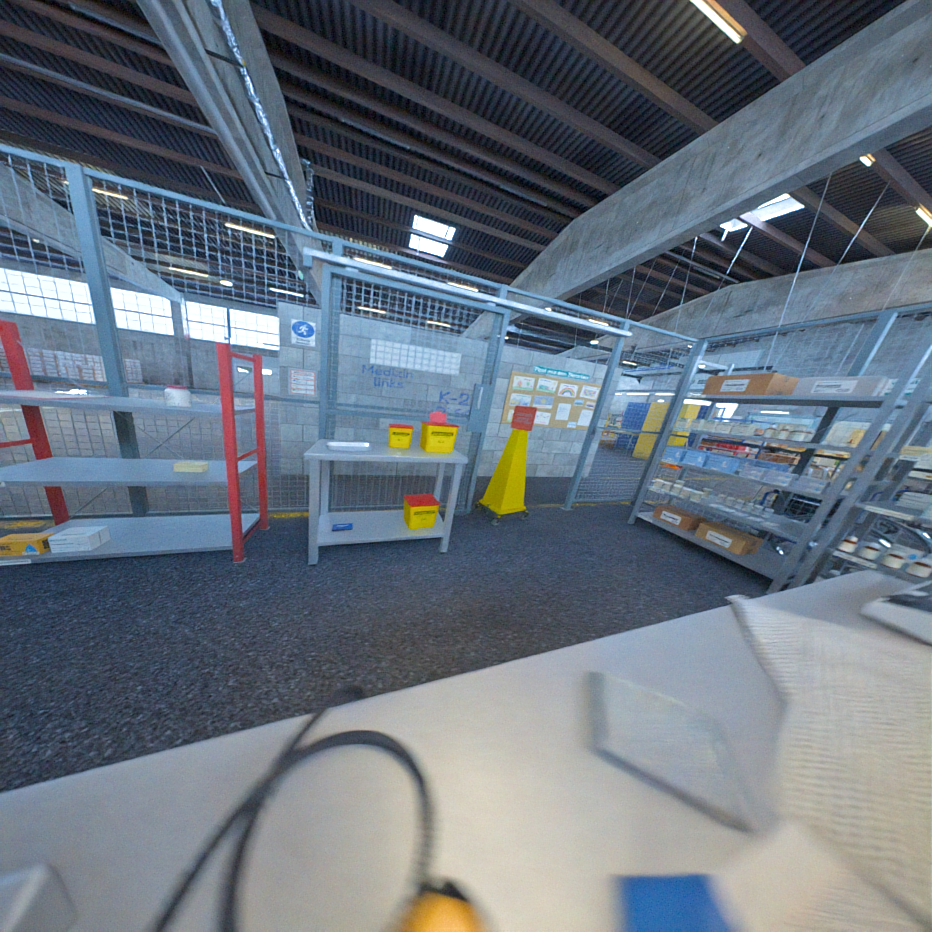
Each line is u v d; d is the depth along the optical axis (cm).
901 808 22.5
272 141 505.3
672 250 1035.4
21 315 1479.8
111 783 19.8
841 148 383.0
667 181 632.8
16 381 125.6
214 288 1584.1
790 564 162.8
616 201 763.6
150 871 16.5
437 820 19.8
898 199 658.0
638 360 2423.1
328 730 24.3
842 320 183.2
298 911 15.8
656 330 243.7
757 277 1121.7
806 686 32.8
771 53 414.3
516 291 194.1
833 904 18.0
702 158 565.6
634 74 472.5
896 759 26.1
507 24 442.5
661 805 21.8
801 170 419.5
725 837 20.4
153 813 18.7
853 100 385.3
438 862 18.0
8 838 17.1
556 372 359.4
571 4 409.1
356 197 904.3
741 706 30.3
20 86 649.0
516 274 1266.1
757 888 18.3
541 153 673.8
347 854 17.9
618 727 25.5
